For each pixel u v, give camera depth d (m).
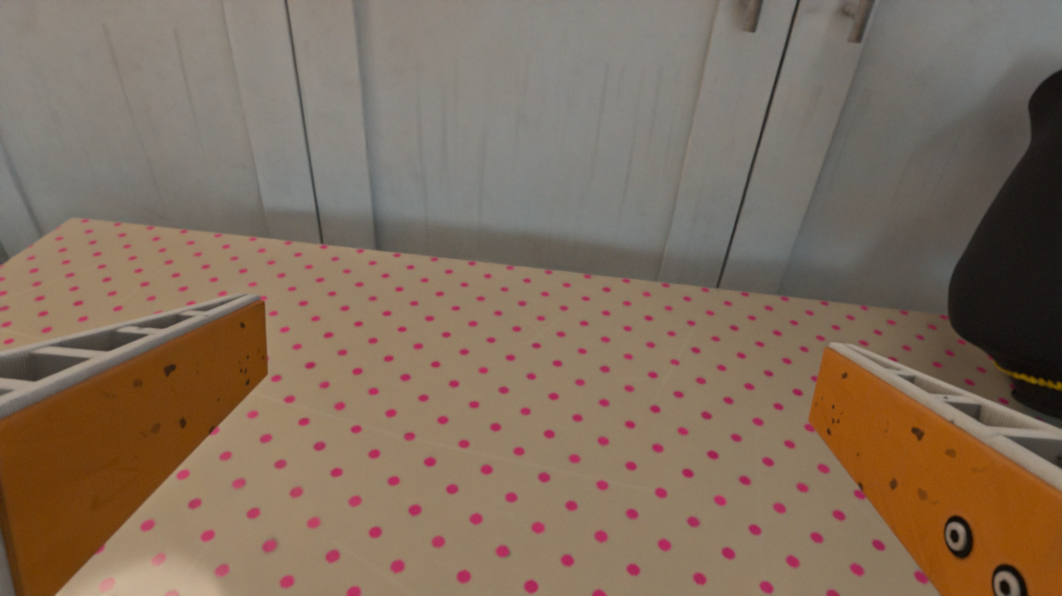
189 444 0.084
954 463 0.069
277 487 0.402
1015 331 0.443
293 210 0.759
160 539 0.366
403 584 0.353
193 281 0.587
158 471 0.077
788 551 0.383
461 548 0.374
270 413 0.455
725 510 0.406
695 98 0.625
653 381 0.506
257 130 0.703
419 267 0.627
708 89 0.611
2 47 0.691
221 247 0.639
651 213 0.706
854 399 0.091
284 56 0.648
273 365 0.497
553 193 0.708
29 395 0.056
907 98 0.596
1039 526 0.056
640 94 0.631
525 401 0.479
